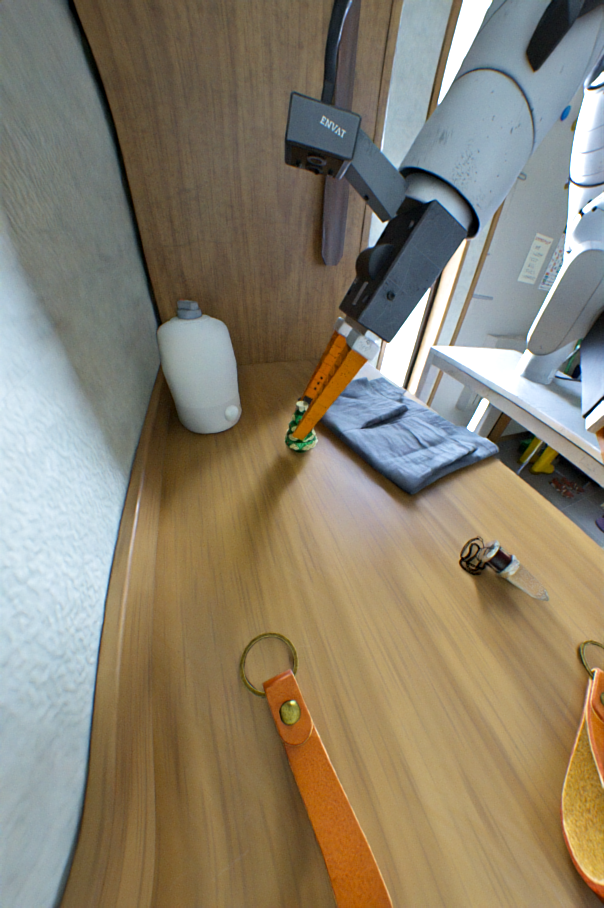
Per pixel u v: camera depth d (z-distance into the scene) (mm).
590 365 149
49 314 117
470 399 1484
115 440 181
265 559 191
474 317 1175
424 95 534
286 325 464
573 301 163
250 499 234
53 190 124
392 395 400
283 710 118
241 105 250
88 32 195
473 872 82
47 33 150
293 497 238
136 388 249
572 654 144
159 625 151
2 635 64
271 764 108
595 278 144
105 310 193
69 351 134
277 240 369
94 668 101
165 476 249
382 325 175
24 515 85
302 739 109
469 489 259
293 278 414
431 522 224
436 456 276
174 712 120
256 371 459
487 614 166
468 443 297
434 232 139
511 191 815
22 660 68
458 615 165
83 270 159
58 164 131
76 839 66
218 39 214
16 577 75
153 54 209
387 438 304
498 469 286
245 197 319
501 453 1852
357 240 402
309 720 116
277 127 274
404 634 156
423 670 141
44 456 102
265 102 254
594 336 151
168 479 246
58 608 91
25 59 120
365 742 116
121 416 199
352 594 174
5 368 85
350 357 190
